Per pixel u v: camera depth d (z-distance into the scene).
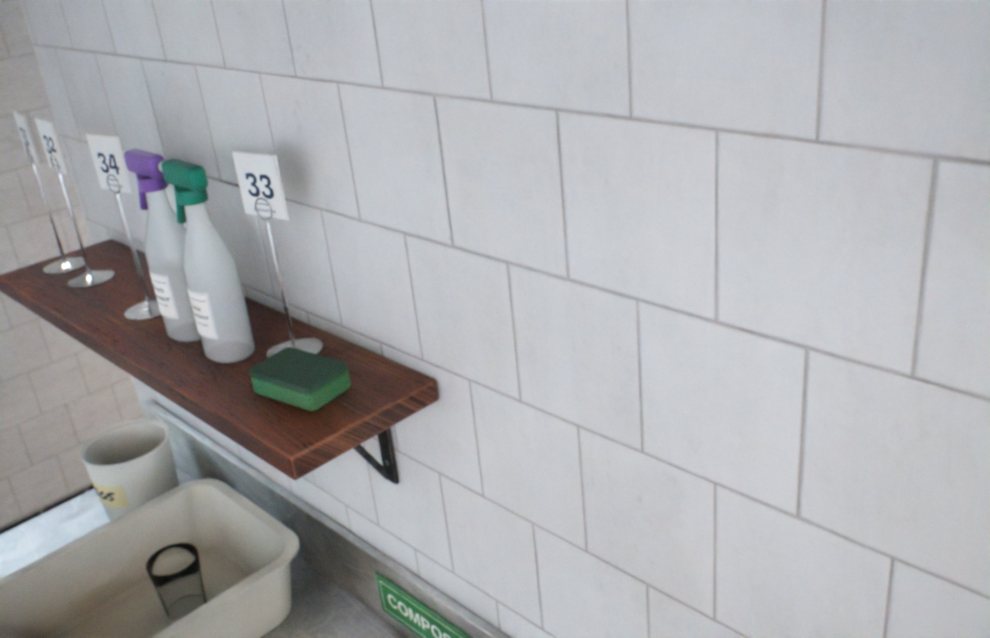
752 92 0.639
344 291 1.127
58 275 1.473
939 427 0.631
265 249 1.233
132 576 1.457
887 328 0.632
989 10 0.517
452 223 0.929
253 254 1.263
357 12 0.914
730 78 0.648
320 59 0.987
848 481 0.700
